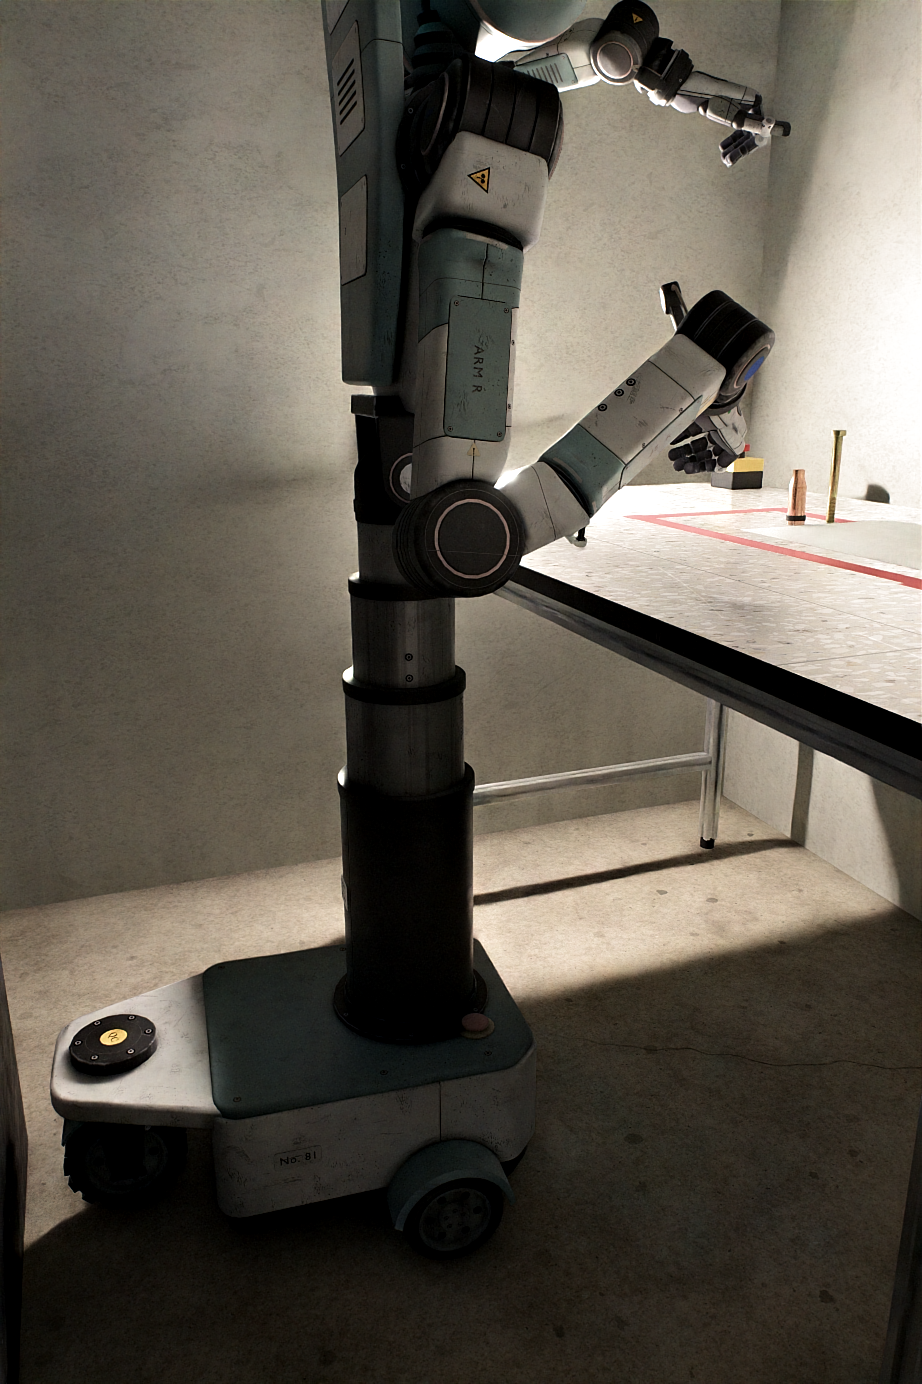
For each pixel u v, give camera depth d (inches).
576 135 77.73
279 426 75.87
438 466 33.66
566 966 70.84
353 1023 49.60
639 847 88.62
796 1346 43.13
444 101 32.89
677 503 67.34
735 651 31.65
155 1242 48.39
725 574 43.48
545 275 79.78
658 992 67.84
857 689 27.62
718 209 83.28
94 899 80.09
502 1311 44.78
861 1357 42.64
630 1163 53.15
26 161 66.01
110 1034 48.48
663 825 92.92
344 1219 49.68
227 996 52.27
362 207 39.39
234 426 74.77
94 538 73.50
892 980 69.10
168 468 73.97
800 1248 47.96
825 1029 63.96
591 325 82.17
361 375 41.08
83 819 78.61
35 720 75.44
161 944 73.73
